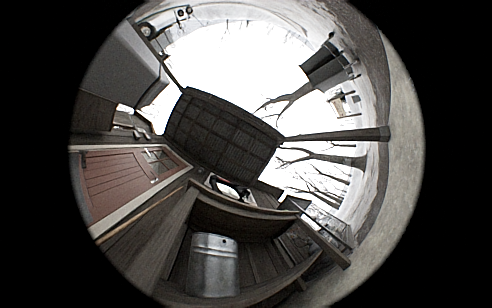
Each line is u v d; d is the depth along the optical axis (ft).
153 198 0.966
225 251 0.437
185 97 5.892
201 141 6.928
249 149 7.122
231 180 7.124
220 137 6.975
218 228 1.423
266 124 7.365
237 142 7.294
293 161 15.159
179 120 5.929
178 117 6.188
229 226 1.477
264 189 8.862
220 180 2.744
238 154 7.475
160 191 1.481
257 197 6.418
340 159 5.465
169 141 5.679
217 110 6.640
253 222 1.589
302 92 7.434
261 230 1.668
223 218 1.444
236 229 1.516
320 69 1.239
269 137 6.956
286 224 1.806
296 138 4.341
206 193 1.370
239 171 7.763
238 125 6.711
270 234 1.780
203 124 6.683
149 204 0.662
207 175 5.716
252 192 7.089
